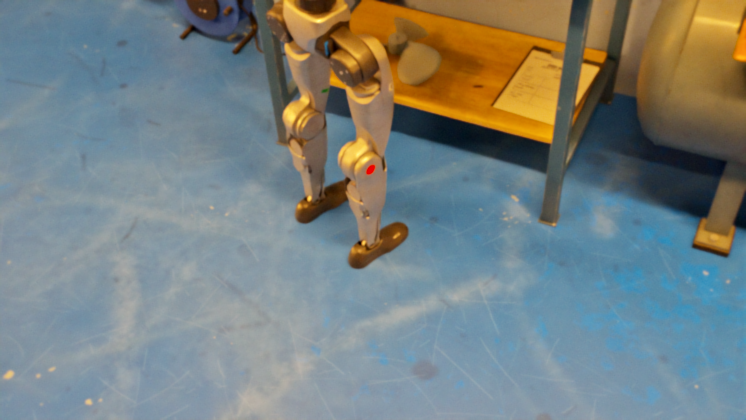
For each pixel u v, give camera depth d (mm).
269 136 2811
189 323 2313
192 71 3059
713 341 2215
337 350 2234
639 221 2496
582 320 2269
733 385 2130
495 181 2630
